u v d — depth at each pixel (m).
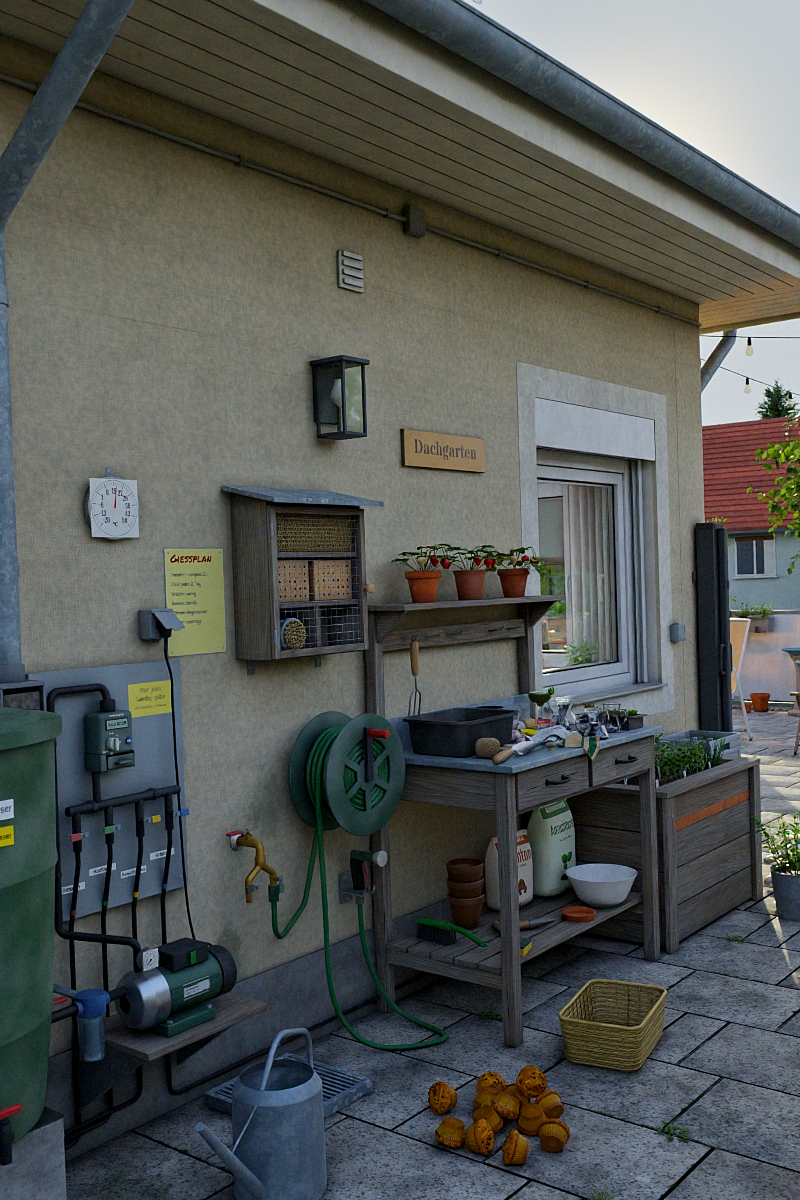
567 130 3.811
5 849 2.170
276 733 3.601
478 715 4.071
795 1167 2.826
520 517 4.706
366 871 3.788
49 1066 2.936
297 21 2.810
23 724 2.266
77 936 2.903
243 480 3.504
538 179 4.069
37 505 2.943
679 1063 3.472
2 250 2.756
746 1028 3.690
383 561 4.019
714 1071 3.382
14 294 2.899
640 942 4.522
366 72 3.165
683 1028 3.708
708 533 5.923
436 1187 2.791
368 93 3.302
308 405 3.732
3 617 2.747
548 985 4.134
